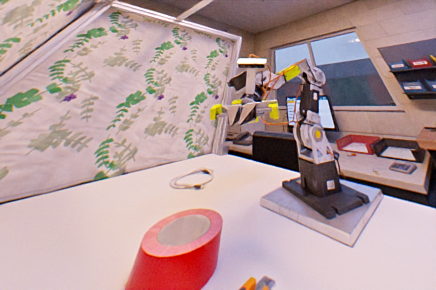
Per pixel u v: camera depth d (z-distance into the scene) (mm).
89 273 214
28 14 337
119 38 719
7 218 323
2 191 388
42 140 460
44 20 424
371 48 1720
